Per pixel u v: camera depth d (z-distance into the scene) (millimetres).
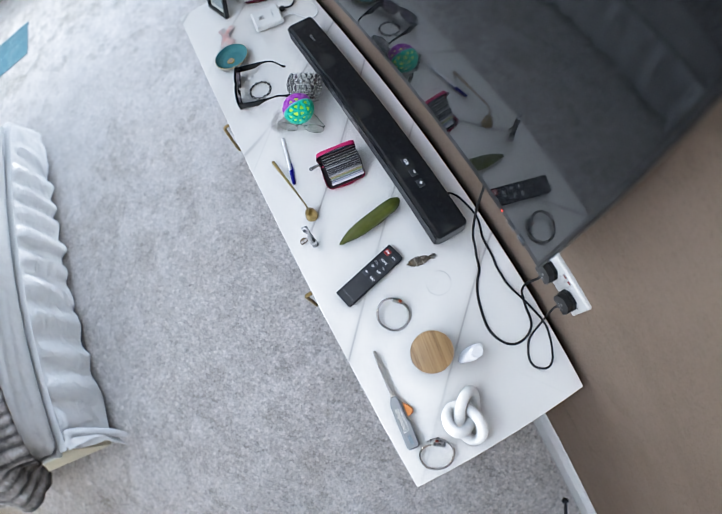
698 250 381
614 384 733
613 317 644
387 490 1467
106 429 1478
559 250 510
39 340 1486
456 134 638
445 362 811
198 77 2176
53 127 2284
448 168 1036
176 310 1797
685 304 438
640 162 288
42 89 2436
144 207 1977
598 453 958
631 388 666
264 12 1261
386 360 925
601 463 961
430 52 557
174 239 1899
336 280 993
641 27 213
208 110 2091
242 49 1237
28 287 1557
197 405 1663
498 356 891
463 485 1431
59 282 1834
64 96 2355
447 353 815
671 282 454
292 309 1727
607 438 863
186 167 2005
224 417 1634
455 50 488
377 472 1494
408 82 707
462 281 951
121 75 2301
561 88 340
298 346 1680
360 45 1219
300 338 1689
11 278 1492
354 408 1580
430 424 870
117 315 1833
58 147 2219
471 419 821
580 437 1057
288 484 1522
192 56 2238
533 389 857
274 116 1152
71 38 2559
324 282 996
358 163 1031
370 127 1028
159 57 2286
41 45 2630
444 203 945
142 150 2085
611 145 314
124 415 1689
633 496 806
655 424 613
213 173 1970
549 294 877
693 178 347
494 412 856
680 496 572
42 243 1766
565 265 739
